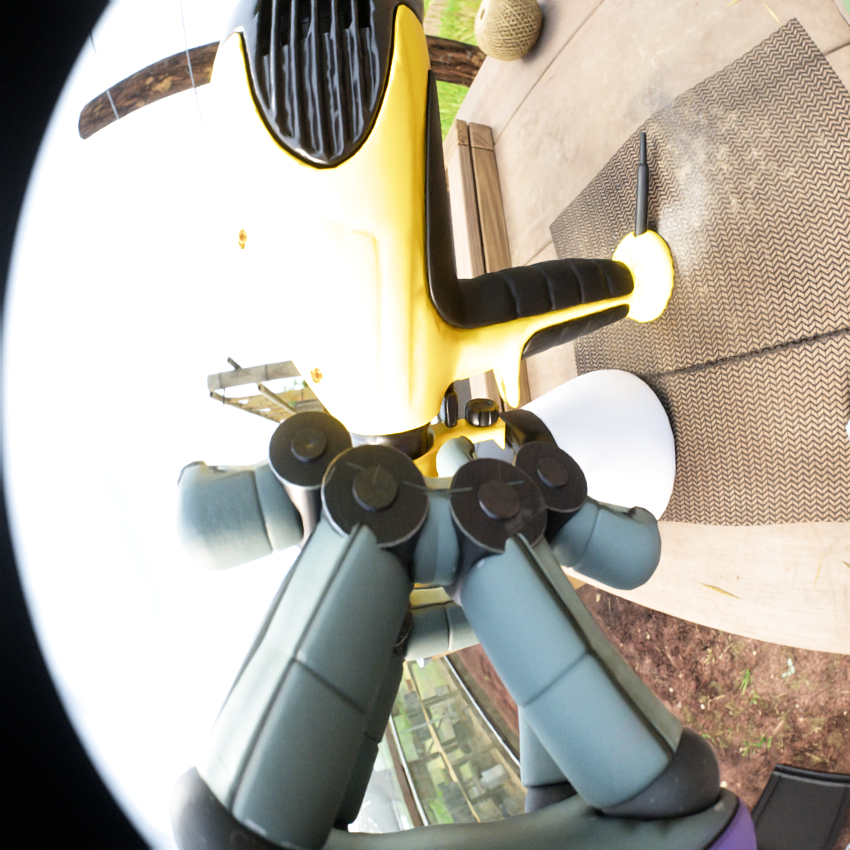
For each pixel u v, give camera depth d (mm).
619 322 247
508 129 347
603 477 179
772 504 147
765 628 144
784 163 114
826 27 54
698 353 189
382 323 104
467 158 355
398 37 75
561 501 59
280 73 57
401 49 77
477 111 410
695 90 149
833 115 76
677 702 1007
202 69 265
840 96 68
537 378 354
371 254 93
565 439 181
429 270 110
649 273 194
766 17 85
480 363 153
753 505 158
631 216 220
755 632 150
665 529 223
